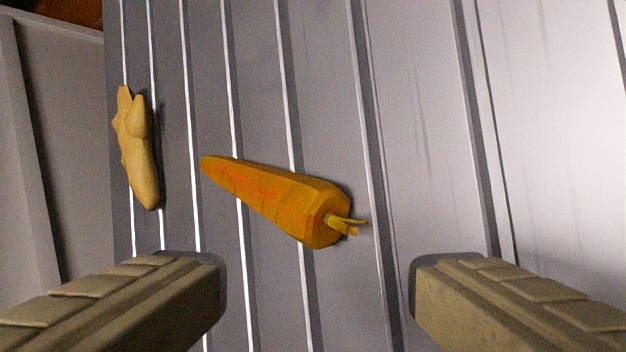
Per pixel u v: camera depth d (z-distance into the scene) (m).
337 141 0.212
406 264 0.184
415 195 0.182
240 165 0.234
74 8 0.978
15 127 0.682
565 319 0.061
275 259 0.241
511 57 0.156
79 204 0.694
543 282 0.076
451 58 0.172
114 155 0.394
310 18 0.226
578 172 0.141
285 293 0.235
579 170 0.141
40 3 0.960
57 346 0.054
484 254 0.161
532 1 0.151
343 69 0.210
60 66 0.838
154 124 0.343
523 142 0.153
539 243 0.148
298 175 0.208
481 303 0.070
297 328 0.228
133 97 0.331
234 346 0.265
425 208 0.178
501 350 0.061
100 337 0.057
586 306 0.065
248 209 0.270
